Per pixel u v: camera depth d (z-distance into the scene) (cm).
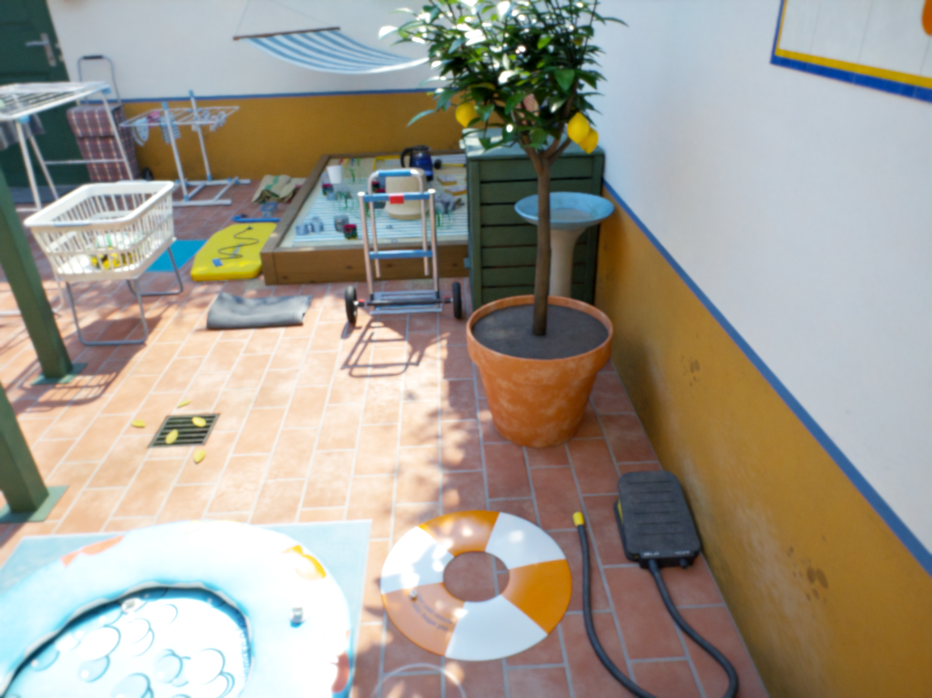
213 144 526.1
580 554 179.9
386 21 489.1
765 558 142.1
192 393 257.2
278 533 185.2
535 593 168.0
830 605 117.9
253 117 517.5
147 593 171.8
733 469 156.4
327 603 162.1
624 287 245.4
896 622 100.2
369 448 223.6
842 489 112.7
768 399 137.6
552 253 258.0
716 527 168.3
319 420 238.8
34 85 372.1
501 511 195.3
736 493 155.4
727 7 148.8
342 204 417.0
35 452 226.8
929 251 90.1
